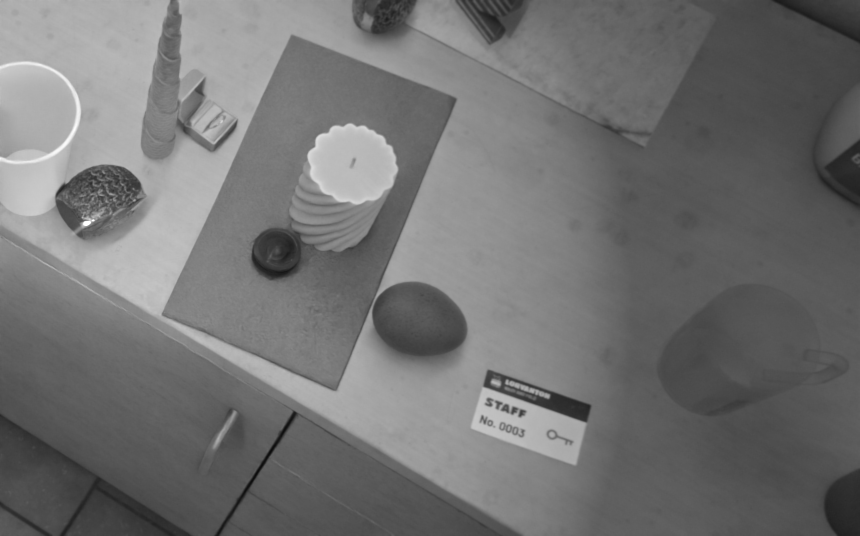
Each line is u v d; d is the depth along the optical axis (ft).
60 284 3.712
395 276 3.446
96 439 5.288
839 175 3.394
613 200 3.489
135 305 3.461
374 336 3.393
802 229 3.436
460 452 3.281
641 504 3.216
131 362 3.977
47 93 3.302
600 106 3.578
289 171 3.553
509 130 3.573
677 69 3.605
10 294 4.133
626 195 3.492
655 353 3.342
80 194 3.391
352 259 3.458
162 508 5.726
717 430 3.268
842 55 3.602
